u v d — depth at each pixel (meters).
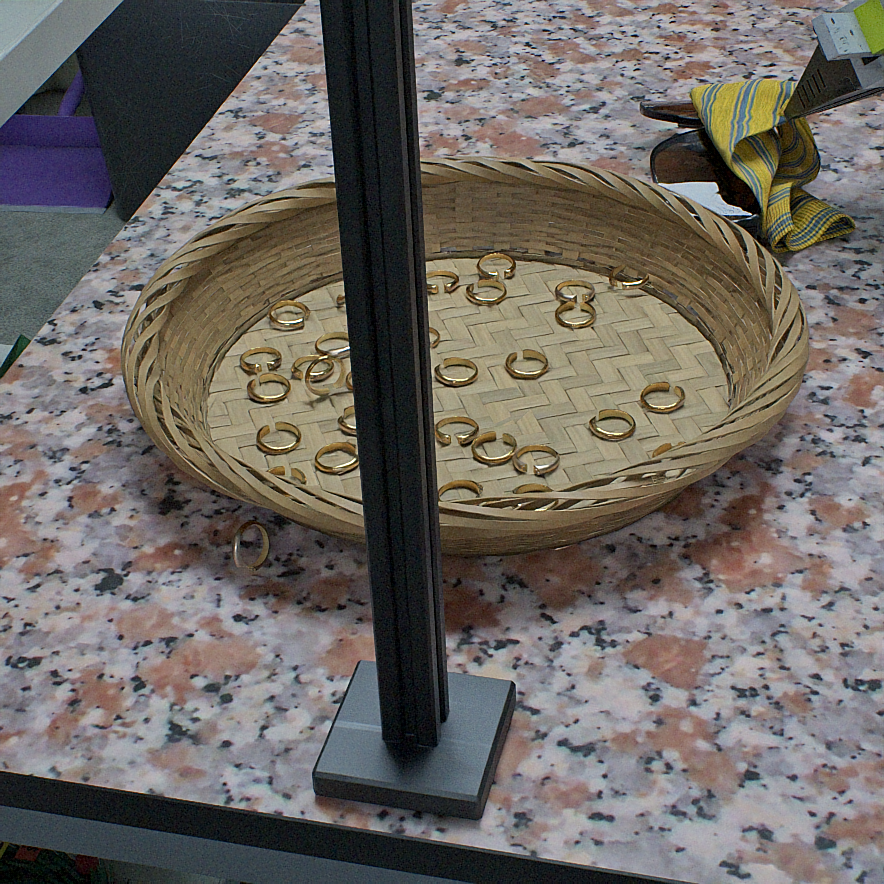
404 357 0.514
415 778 0.596
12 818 0.655
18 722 0.643
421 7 1.196
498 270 0.895
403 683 0.599
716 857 0.578
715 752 0.617
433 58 1.124
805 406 0.788
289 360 0.833
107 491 0.757
